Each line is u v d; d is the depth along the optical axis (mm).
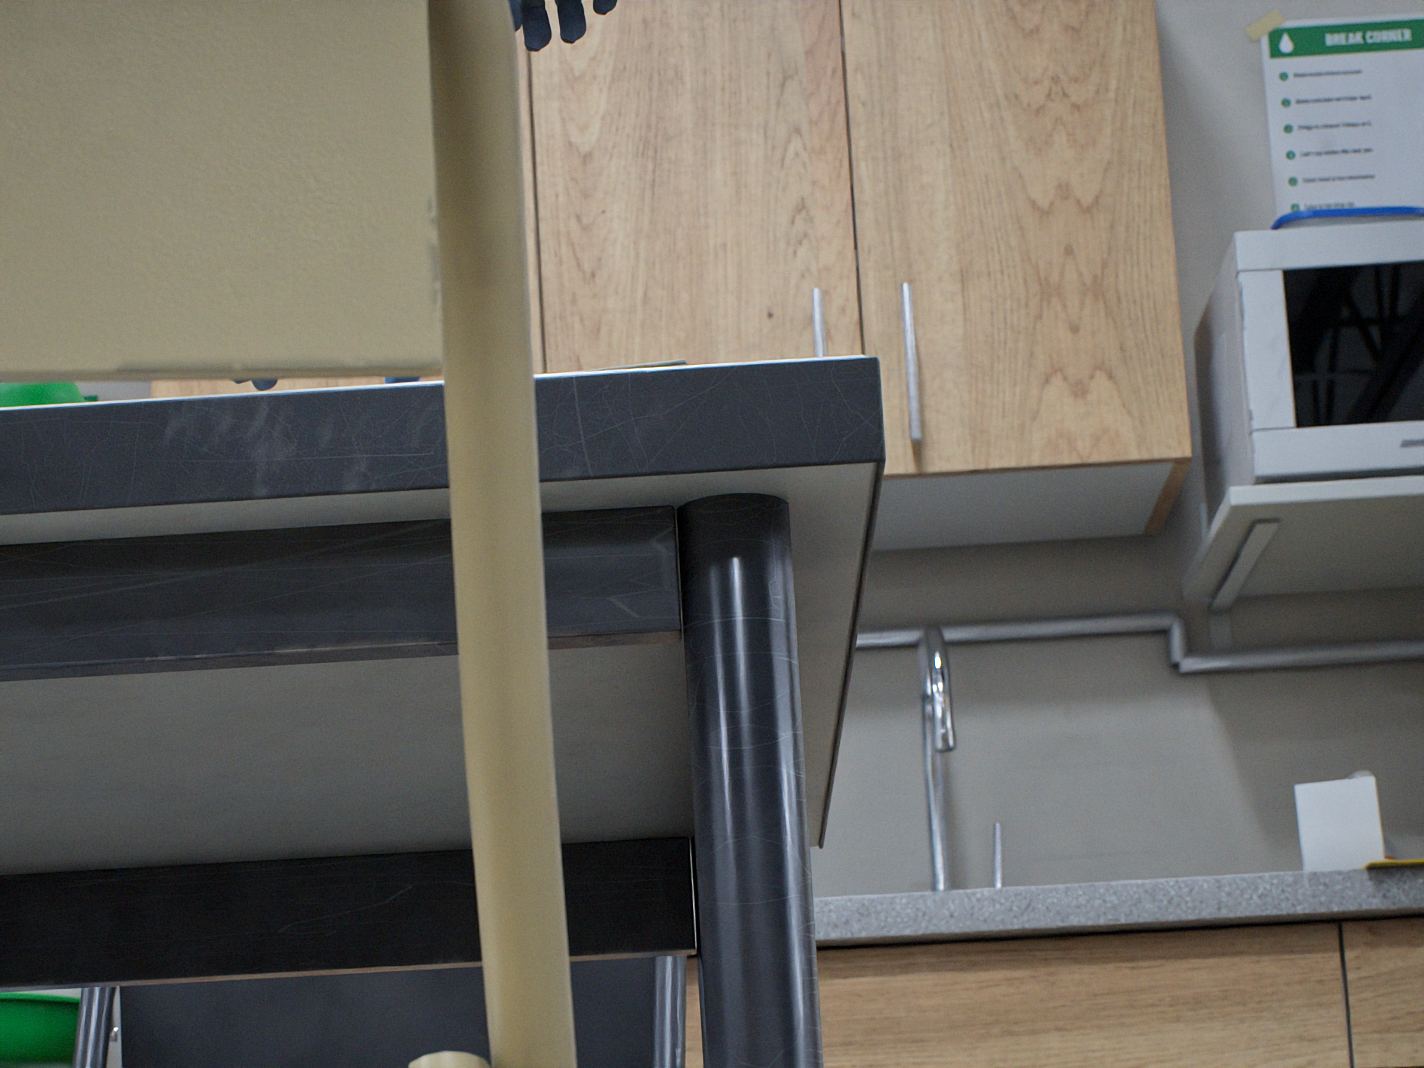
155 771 1704
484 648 911
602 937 1930
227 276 847
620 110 3959
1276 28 4273
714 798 1263
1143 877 4115
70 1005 3848
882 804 4143
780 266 3921
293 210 851
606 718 1636
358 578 1288
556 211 3944
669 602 1281
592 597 1283
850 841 4138
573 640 1287
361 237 852
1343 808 3521
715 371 1251
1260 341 3778
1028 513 4054
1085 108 3933
